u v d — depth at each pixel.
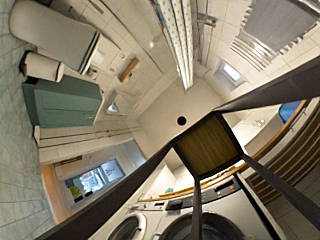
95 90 0.849
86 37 0.223
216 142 0.395
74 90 0.560
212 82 1.641
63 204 0.525
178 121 2.230
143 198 0.808
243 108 0.135
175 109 2.350
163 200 0.519
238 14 0.230
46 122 0.422
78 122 0.796
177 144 0.503
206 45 0.869
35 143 0.341
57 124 0.549
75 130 1.010
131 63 1.059
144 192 0.971
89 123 0.965
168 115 2.447
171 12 0.218
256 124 0.608
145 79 1.593
